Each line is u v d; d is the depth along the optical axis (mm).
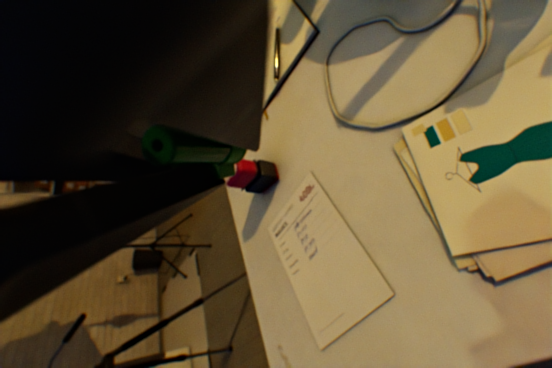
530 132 211
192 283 2532
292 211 428
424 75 292
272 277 443
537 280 198
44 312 2641
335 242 351
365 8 376
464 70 261
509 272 208
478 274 226
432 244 258
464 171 242
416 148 279
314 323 355
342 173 361
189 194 67
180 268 2847
